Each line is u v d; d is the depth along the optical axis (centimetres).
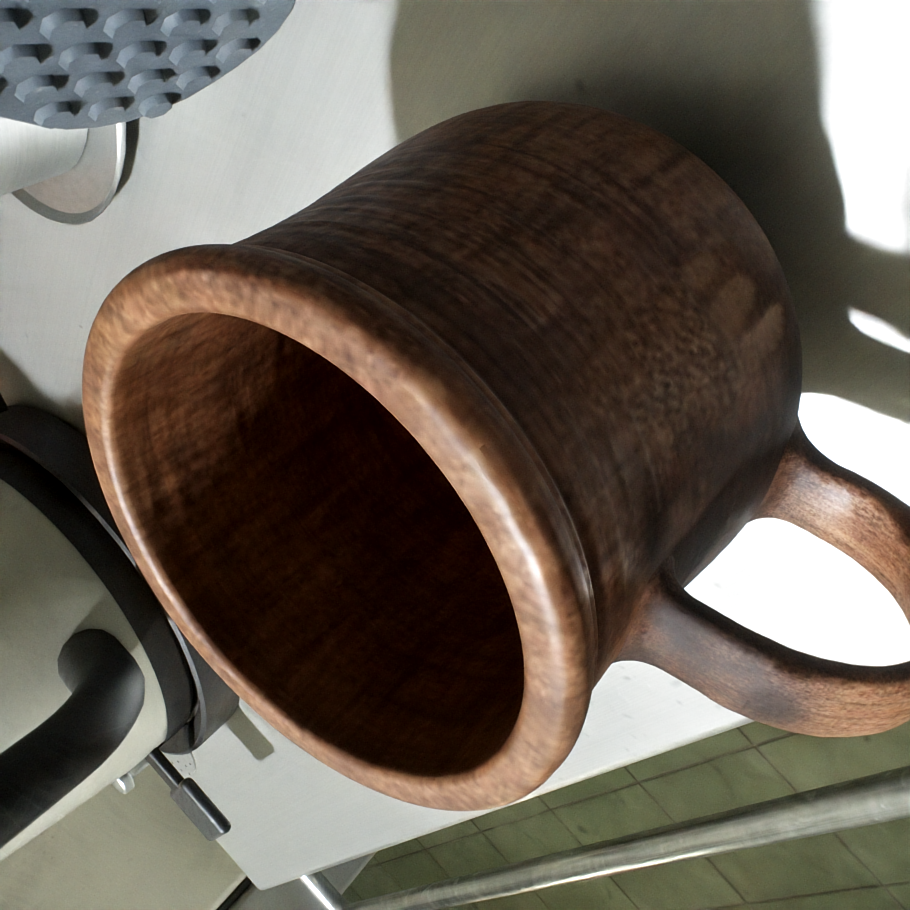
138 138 24.4
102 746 26.9
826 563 18.0
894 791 22.5
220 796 47.4
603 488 9.8
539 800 187.5
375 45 18.4
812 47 13.7
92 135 24.6
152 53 6.3
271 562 15.5
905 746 124.2
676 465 11.0
